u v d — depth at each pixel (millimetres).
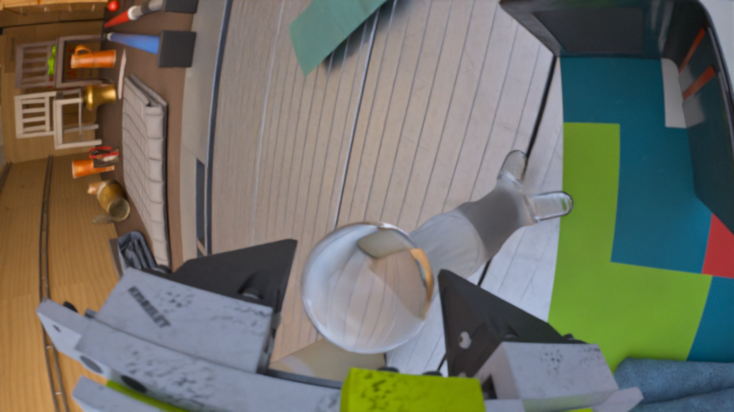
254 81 417
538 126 209
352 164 317
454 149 245
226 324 75
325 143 337
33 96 1957
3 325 1001
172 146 698
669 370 135
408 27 254
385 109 281
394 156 282
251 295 89
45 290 1369
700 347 129
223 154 505
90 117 2787
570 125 182
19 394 767
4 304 1110
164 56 519
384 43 270
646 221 156
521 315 118
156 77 769
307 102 349
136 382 54
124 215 1328
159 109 670
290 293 427
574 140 181
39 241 1651
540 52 190
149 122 680
